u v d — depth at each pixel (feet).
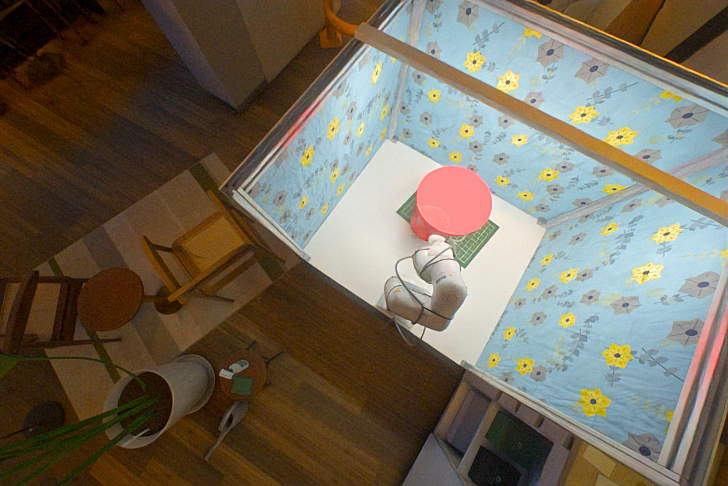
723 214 1.385
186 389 4.524
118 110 7.186
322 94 1.676
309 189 2.600
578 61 1.973
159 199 6.491
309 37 7.678
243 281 5.970
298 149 1.975
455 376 5.469
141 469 5.083
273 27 6.446
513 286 3.493
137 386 4.395
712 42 4.542
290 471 5.062
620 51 1.737
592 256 2.555
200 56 5.573
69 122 7.096
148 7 5.097
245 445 5.175
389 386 5.428
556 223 3.481
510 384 2.509
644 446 1.373
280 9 6.322
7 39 7.671
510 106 1.563
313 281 5.982
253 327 5.735
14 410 5.351
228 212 4.321
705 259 1.646
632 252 2.167
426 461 4.579
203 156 6.812
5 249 6.208
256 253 4.936
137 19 8.023
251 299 5.879
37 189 6.598
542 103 2.375
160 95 7.305
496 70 2.363
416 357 5.565
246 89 6.833
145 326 5.733
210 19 5.129
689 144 2.009
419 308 1.862
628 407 1.540
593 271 2.426
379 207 3.787
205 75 6.275
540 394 2.139
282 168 1.935
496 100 1.574
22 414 5.332
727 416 2.602
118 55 7.671
